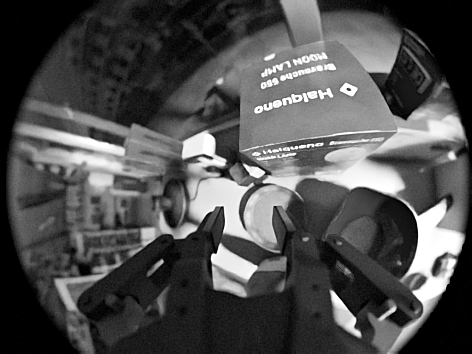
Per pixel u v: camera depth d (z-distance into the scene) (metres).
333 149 0.106
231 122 0.405
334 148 0.103
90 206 2.528
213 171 0.349
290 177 0.288
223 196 0.405
